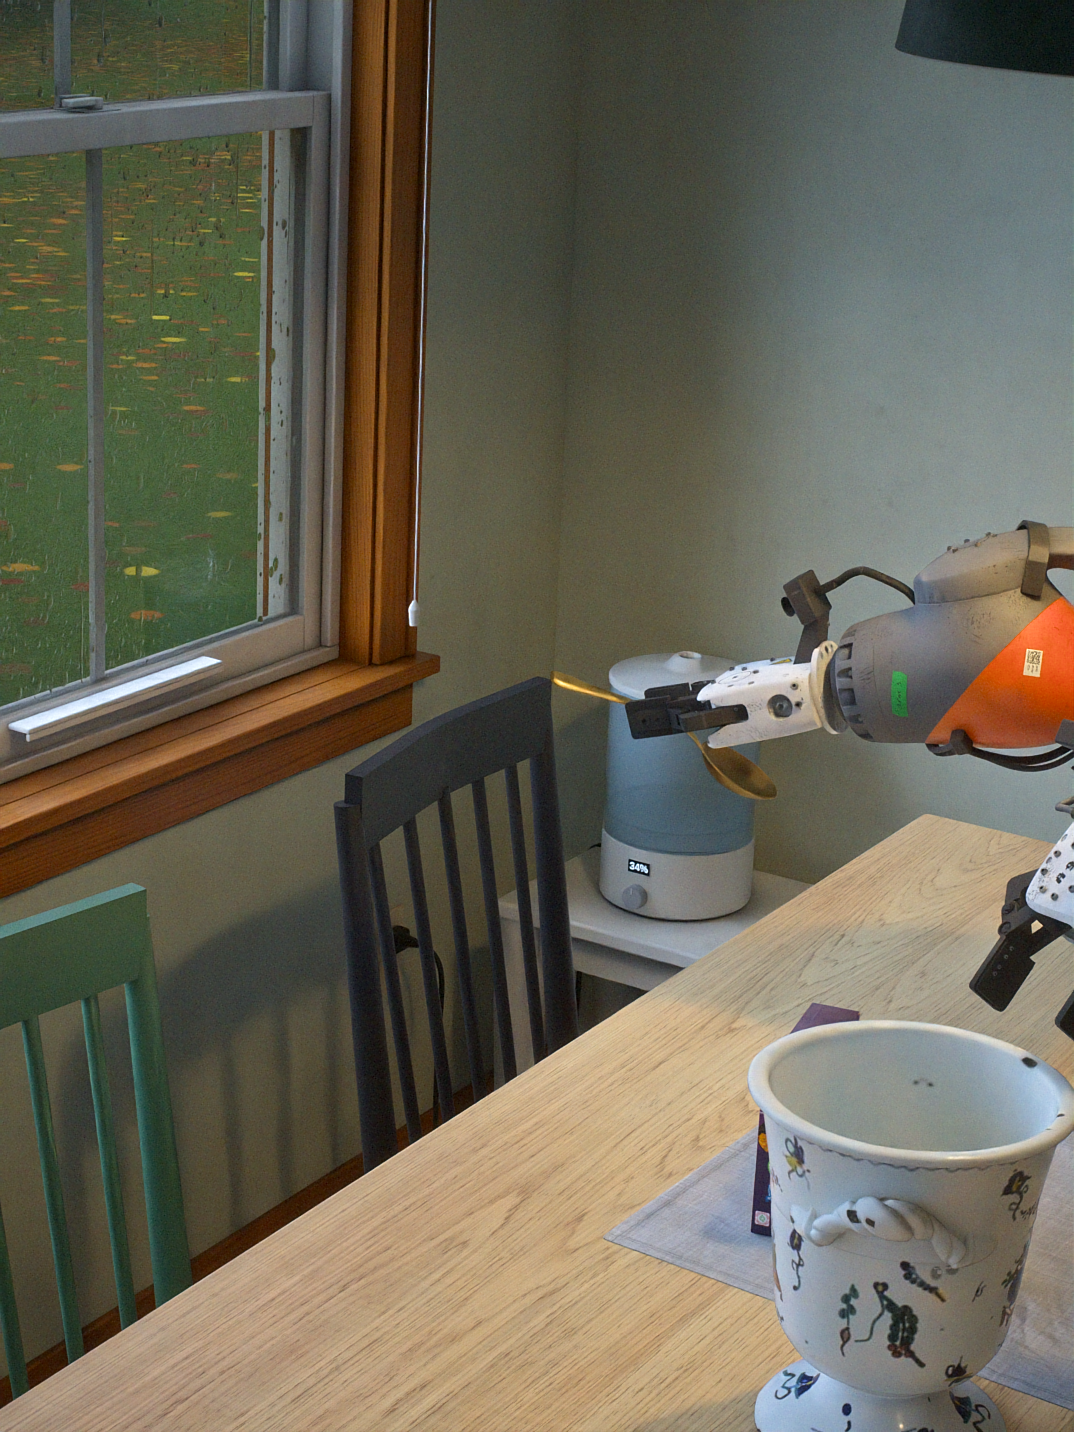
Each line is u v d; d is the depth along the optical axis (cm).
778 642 341.2
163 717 297.7
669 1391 173.5
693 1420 170.4
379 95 302.2
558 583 357.0
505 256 330.3
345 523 319.3
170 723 298.3
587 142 338.7
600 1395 172.7
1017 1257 161.4
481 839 270.8
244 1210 323.3
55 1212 214.4
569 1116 210.5
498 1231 192.6
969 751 206.4
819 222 324.2
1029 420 315.8
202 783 296.5
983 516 321.9
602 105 336.2
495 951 273.4
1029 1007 234.3
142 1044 220.6
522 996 334.7
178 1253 225.1
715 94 327.5
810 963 241.5
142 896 217.6
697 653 328.4
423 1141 205.4
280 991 320.6
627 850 328.0
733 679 216.0
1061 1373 177.3
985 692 203.2
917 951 245.2
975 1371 163.3
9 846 271.1
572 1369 175.5
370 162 305.0
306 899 321.4
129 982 219.6
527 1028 335.6
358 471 316.4
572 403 349.1
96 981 215.8
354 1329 179.1
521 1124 208.8
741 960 241.5
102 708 286.3
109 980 216.9
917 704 206.8
